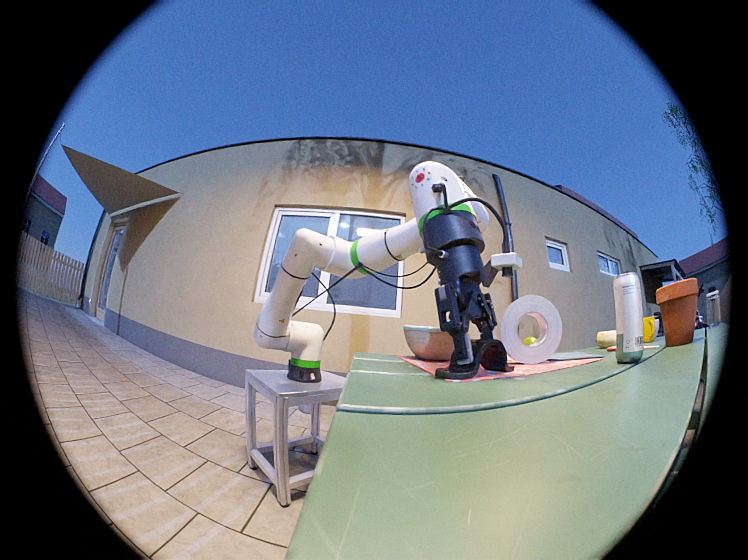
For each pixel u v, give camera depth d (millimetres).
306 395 686
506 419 101
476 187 2578
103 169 1041
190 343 1908
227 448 786
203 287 2068
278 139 2580
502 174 2695
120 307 1866
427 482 51
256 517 388
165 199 2314
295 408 1673
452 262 296
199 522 229
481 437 83
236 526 301
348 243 709
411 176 367
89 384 433
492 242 2397
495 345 263
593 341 2191
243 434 997
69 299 1277
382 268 658
